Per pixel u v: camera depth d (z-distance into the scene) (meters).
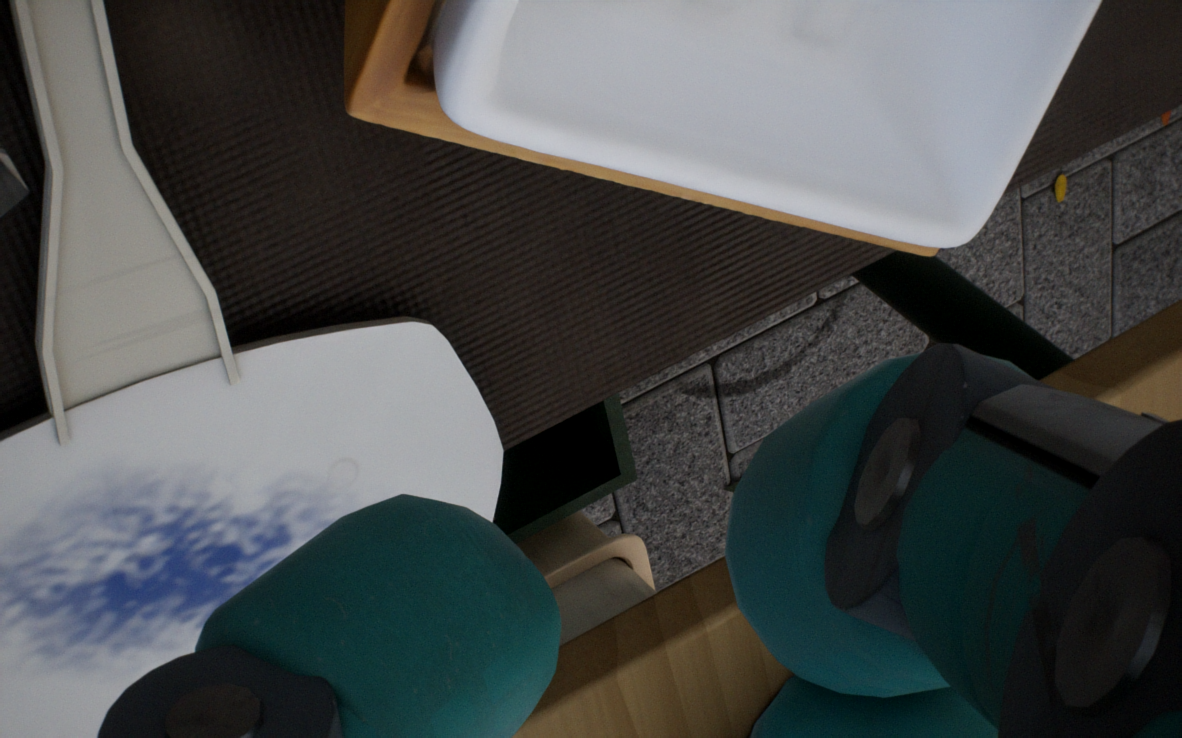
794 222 0.311
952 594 0.087
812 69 0.313
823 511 0.109
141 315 0.293
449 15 0.254
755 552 0.118
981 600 0.083
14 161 0.276
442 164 0.315
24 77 0.270
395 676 0.124
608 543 1.239
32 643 0.315
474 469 0.345
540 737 0.500
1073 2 0.302
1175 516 0.068
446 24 0.254
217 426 0.311
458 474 0.344
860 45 0.317
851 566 0.103
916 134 0.317
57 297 0.284
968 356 0.099
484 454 0.344
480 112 0.254
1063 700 0.070
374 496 0.336
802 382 1.597
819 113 0.307
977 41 0.310
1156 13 0.384
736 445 1.597
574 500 1.214
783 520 0.113
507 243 0.331
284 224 0.306
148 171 0.288
